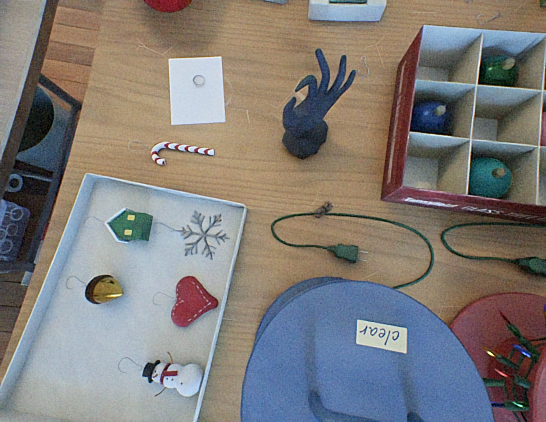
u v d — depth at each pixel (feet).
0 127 1.612
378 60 1.748
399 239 1.551
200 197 1.544
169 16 1.811
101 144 1.664
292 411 0.961
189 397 1.412
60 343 1.464
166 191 1.576
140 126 1.683
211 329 1.465
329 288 1.029
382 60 1.748
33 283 1.527
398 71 1.699
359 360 0.987
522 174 1.420
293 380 0.977
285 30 1.791
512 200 1.447
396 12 1.802
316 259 1.534
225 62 1.756
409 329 1.004
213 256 1.532
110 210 1.583
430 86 1.470
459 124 1.491
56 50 4.457
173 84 1.727
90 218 1.576
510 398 1.289
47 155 3.433
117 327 1.473
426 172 1.608
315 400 0.916
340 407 0.963
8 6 1.742
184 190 1.611
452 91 1.485
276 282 1.513
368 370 0.981
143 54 1.766
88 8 4.583
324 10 1.734
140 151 1.655
